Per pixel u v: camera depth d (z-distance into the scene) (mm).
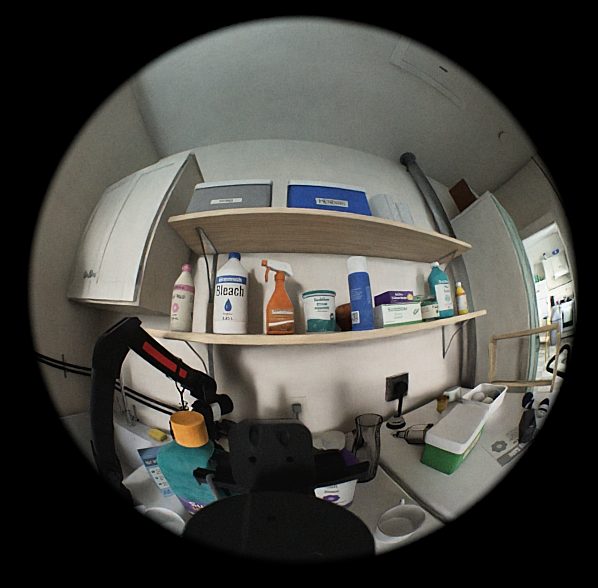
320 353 645
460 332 767
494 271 582
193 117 589
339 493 148
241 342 368
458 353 730
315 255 744
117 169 417
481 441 145
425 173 1143
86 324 370
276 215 477
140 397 455
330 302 519
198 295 634
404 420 459
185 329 409
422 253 721
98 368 111
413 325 435
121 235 354
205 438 160
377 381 641
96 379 98
